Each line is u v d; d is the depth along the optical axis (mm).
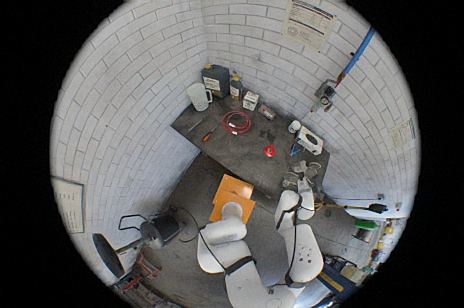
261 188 656
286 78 510
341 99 350
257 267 1079
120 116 354
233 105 836
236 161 706
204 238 268
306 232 182
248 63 562
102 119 241
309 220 1317
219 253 198
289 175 678
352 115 351
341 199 1125
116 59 137
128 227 601
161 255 1060
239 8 197
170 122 792
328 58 235
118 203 505
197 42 460
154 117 612
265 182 667
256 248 1215
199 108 782
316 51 249
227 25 332
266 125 785
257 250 1202
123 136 432
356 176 602
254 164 701
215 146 734
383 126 169
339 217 1256
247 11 207
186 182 1518
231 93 801
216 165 1600
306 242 154
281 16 174
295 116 728
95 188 258
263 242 1247
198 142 742
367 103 214
